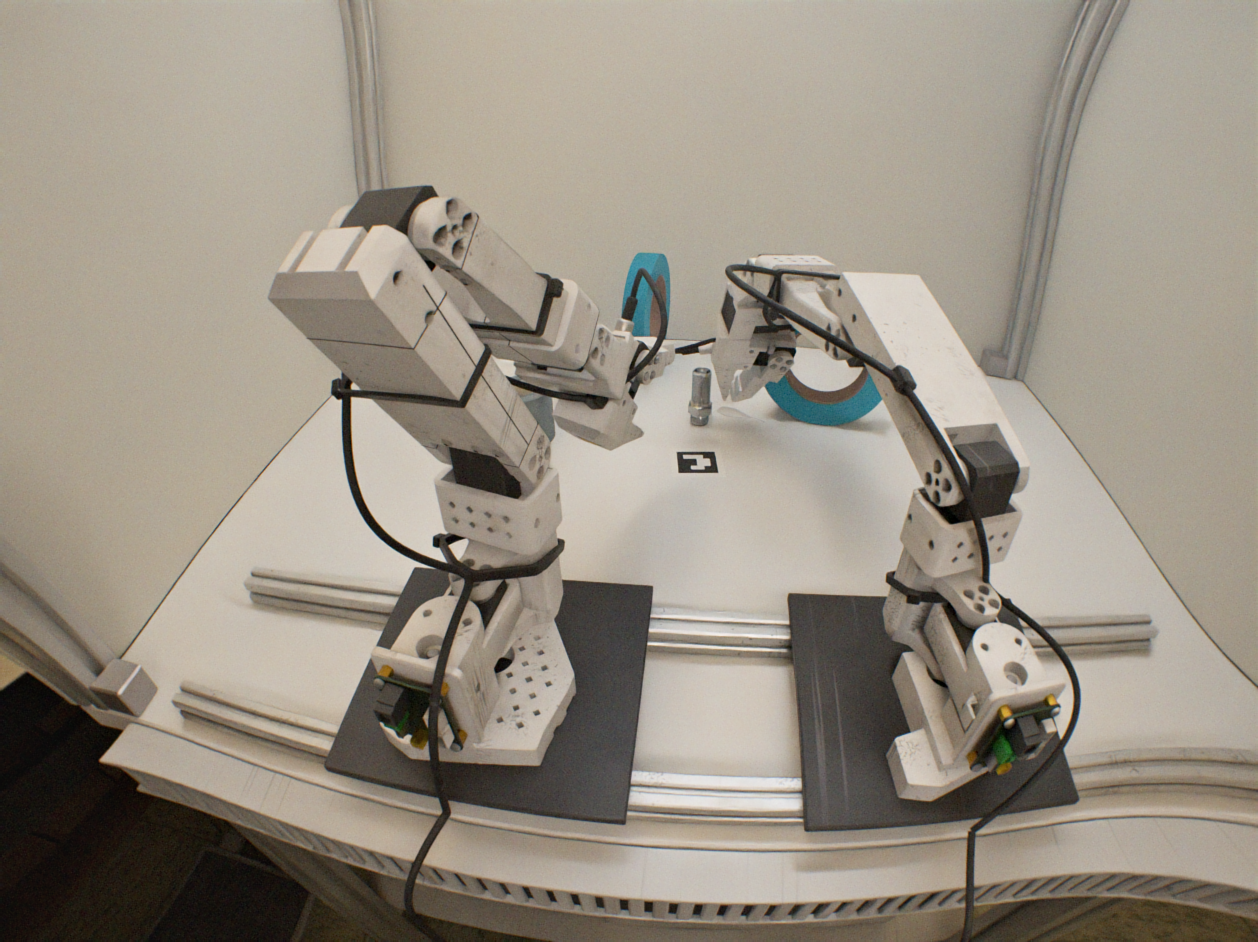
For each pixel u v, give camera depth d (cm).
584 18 54.1
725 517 49.0
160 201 35.1
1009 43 50.0
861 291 30.8
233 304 46.6
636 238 70.2
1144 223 43.3
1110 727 30.9
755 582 43.2
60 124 28.9
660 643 37.9
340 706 34.1
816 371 70.6
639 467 54.5
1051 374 64.0
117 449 34.4
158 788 30.1
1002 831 27.0
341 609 39.5
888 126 58.3
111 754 28.9
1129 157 44.6
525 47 56.5
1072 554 44.7
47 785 56.0
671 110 60.5
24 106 27.6
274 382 55.3
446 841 28.0
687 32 54.5
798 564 44.7
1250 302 34.0
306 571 43.5
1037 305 65.2
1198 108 38.5
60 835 78.9
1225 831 25.5
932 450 26.3
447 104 60.9
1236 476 34.6
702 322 75.8
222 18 38.1
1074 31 48.0
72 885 80.8
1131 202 44.8
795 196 65.1
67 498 30.5
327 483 52.8
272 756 30.5
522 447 25.8
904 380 26.8
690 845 28.2
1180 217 39.5
